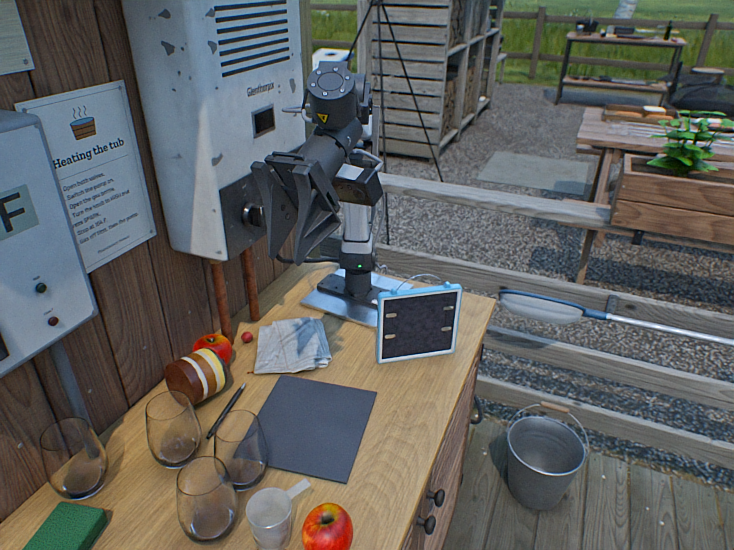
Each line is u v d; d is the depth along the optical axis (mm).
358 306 1219
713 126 3069
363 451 869
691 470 1897
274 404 951
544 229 3617
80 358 823
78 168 745
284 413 933
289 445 871
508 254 3297
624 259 3262
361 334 1142
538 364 2390
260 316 1194
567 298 1649
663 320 1562
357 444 875
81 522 717
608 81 6572
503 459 1926
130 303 896
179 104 786
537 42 8150
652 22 7546
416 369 1046
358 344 1112
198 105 775
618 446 1988
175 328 1020
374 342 1119
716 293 2936
